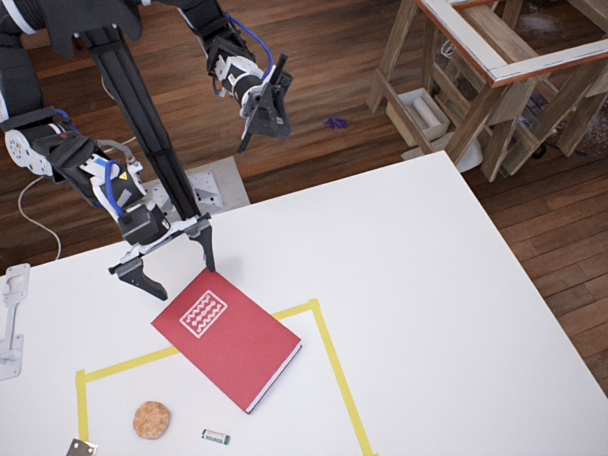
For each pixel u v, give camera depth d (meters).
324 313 0.781
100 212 1.800
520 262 1.618
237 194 1.251
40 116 0.648
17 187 1.890
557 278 1.571
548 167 1.856
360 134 1.995
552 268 1.594
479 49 1.183
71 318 0.790
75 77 2.295
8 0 0.563
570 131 1.790
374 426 0.676
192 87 2.214
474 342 0.743
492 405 0.686
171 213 1.139
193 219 0.634
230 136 2.014
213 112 2.106
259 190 1.836
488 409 0.683
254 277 0.824
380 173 0.953
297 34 2.434
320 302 0.793
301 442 0.667
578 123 1.721
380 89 1.948
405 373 0.719
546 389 0.696
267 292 0.807
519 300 0.781
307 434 0.673
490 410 0.682
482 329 0.755
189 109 2.124
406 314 0.775
